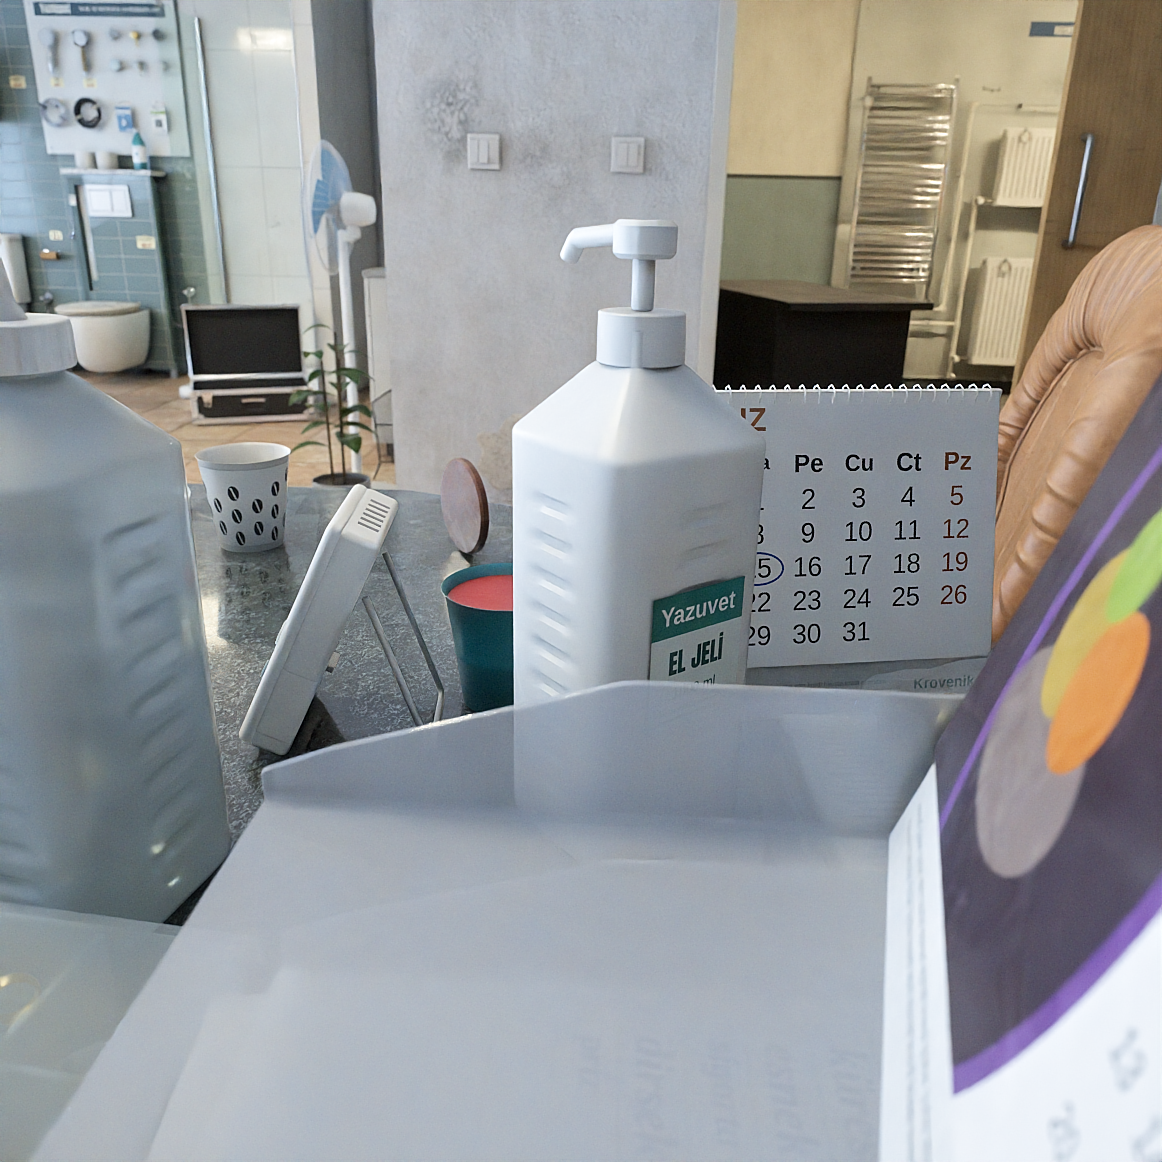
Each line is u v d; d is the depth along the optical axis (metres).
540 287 2.693
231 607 0.698
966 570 0.565
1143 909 0.120
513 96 2.531
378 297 3.939
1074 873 0.142
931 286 5.783
